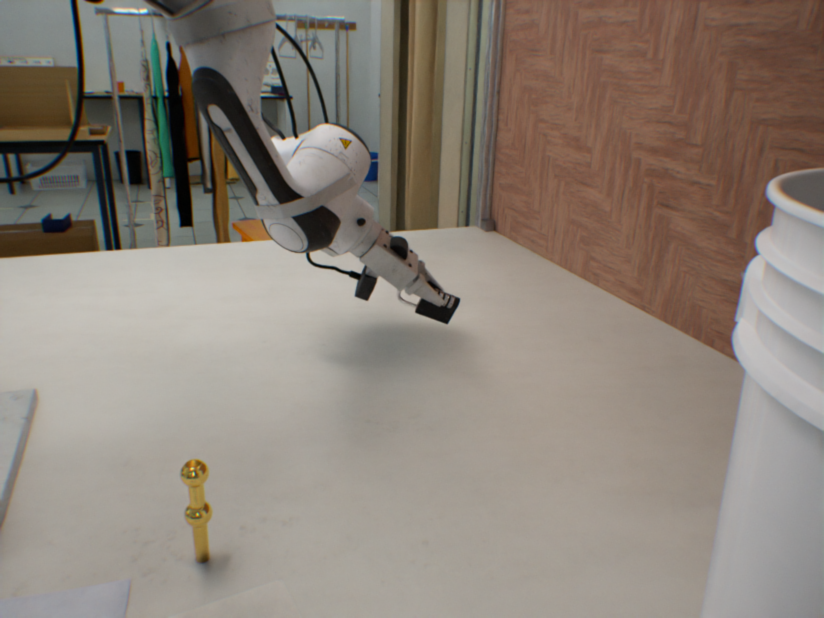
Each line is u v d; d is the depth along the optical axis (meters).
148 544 0.632
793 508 0.365
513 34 1.568
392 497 0.707
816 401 0.336
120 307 1.192
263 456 0.772
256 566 0.609
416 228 3.086
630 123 1.217
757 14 0.944
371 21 6.651
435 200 3.017
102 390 0.908
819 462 0.344
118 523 0.659
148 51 6.159
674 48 1.098
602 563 0.623
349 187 0.865
